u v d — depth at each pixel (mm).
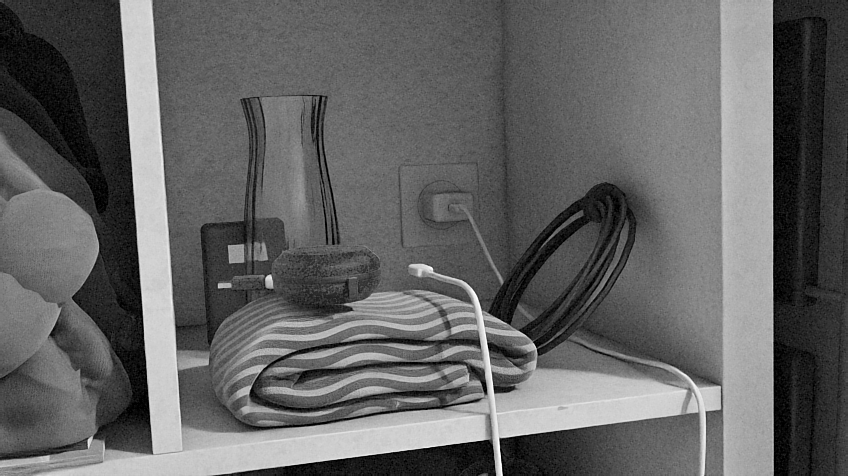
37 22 847
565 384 624
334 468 770
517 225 942
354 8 922
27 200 475
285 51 908
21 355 467
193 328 875
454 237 962
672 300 658
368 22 927
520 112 913
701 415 588
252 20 897
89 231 481
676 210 645
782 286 668
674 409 598
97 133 869
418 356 578
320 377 563
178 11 878
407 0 935
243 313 645
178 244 898
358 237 944
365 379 564
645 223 688
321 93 921
